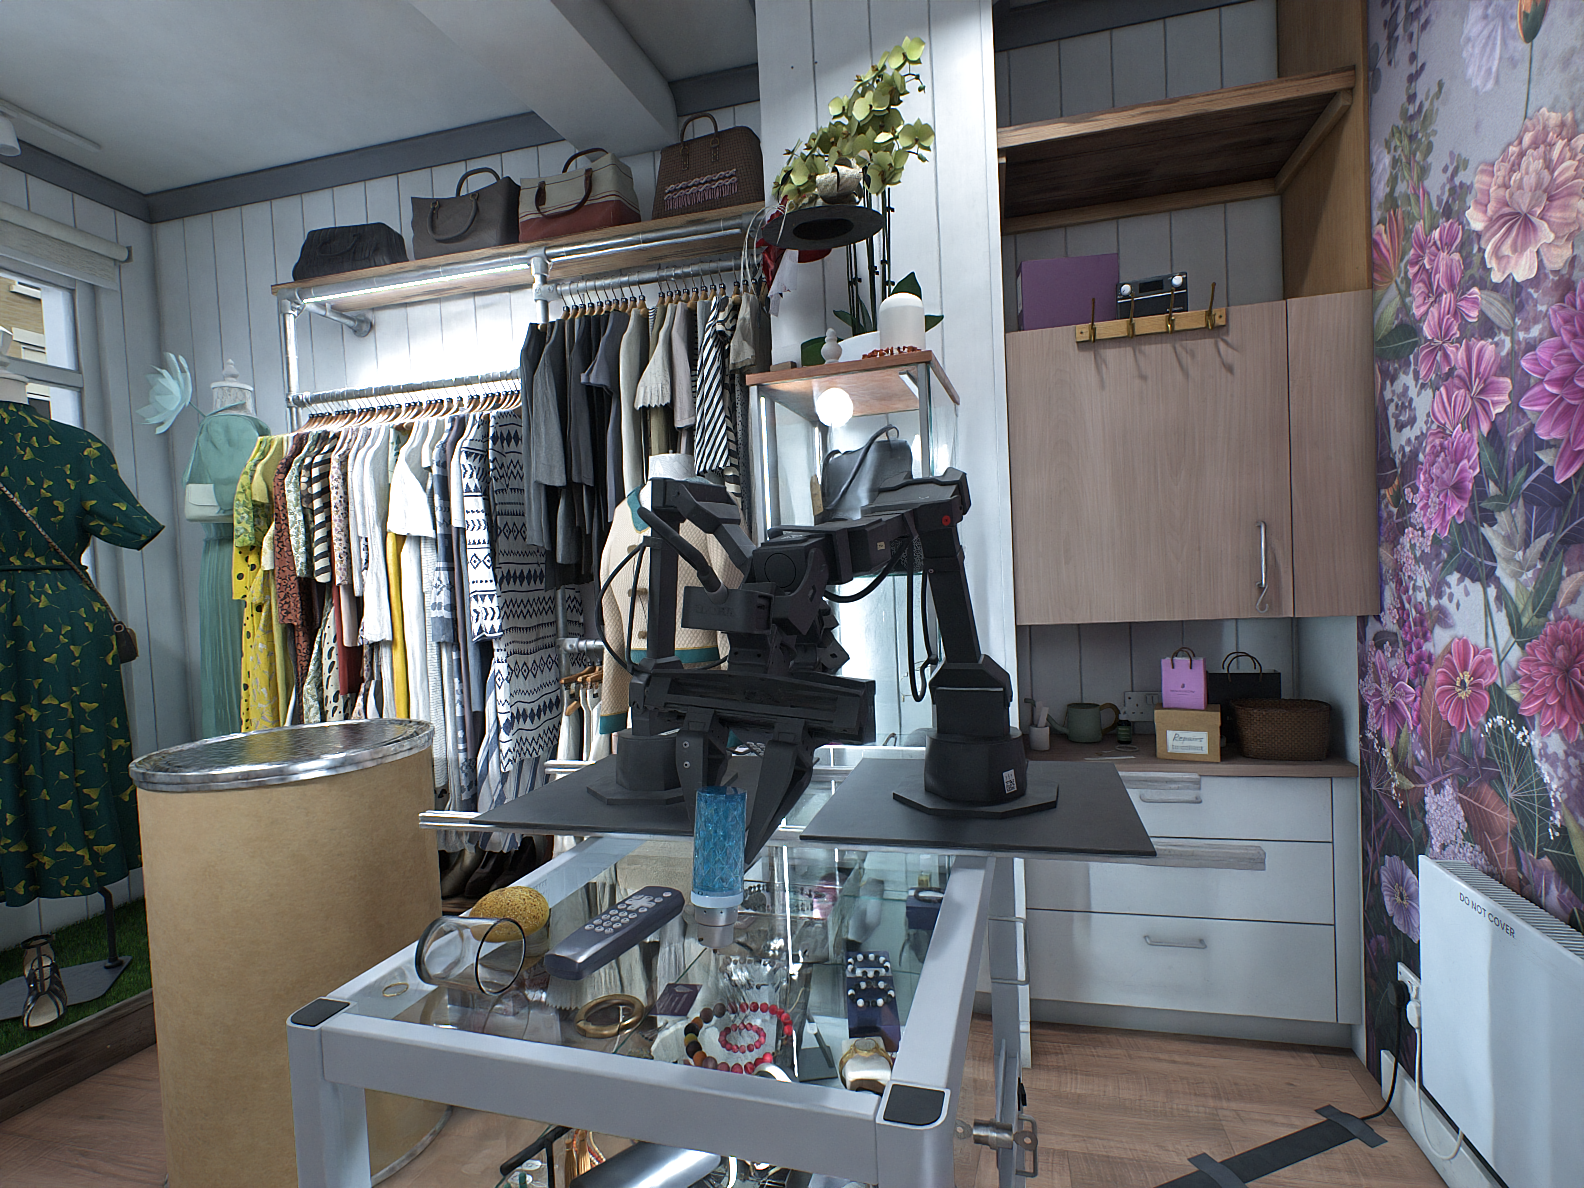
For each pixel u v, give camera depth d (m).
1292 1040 1.961
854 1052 0.919
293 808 1.548
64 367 2.949
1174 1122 1.706
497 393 2.381
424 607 2.221
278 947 1.540
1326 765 1.851
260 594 2.305
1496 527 1.303
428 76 2.390
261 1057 1.534
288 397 2.542
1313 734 1.883
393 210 2.803
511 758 2.162
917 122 1.616
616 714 1.827
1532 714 1.233
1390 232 1.601
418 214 2.505
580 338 2.060
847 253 1.867
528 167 2.668
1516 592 1.259
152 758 1.708
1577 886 1.151
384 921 1.668
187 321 3.049
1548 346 1.167
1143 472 1.807
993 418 1.875
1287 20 2.046
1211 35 2.155
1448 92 1.388
